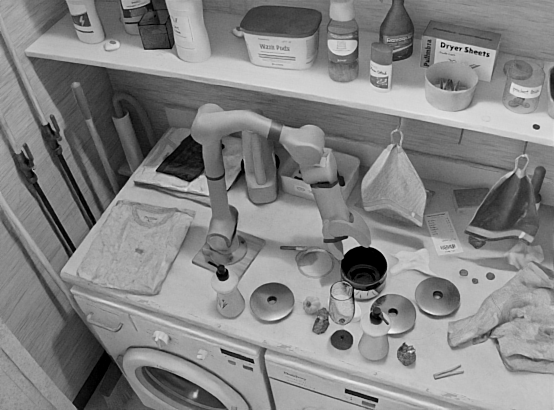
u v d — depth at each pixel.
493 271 1.515
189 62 1.463
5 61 1.544
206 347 1.567
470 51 1.274
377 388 1.384
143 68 1.471
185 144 1.884
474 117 1.228
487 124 1.209
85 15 1.508
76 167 1.950
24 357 1.578
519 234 1.384
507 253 1.534
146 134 2.039
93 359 2.300
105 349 2.157
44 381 1.686
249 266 1.597
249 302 1.521
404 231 1.635
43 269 1.899
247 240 1.644
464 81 1.285
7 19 1.511
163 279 1.570
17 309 1.814
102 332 1.823
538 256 1.520
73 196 1.970
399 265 1.551
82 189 2.008
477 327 1.356
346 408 1.531
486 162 1.653
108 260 1.632
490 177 1.661
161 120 2.067
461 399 1.295
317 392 1.508
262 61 1.403
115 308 1.625
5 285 1.740
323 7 1.492
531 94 1.178
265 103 1.819
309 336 1.437
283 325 1.465
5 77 1.559
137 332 1.700
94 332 2.074
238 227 1.699
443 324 1.424
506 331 1.342
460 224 1.633
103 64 1.515
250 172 1.710
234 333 1.474
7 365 1.536
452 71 1.288
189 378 1.687
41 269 1.890
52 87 1.749
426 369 1.347
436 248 1.583
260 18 1.379
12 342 1.518
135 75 1.947
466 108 1.250
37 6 1.604
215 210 1.472
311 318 1.472
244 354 1.509
